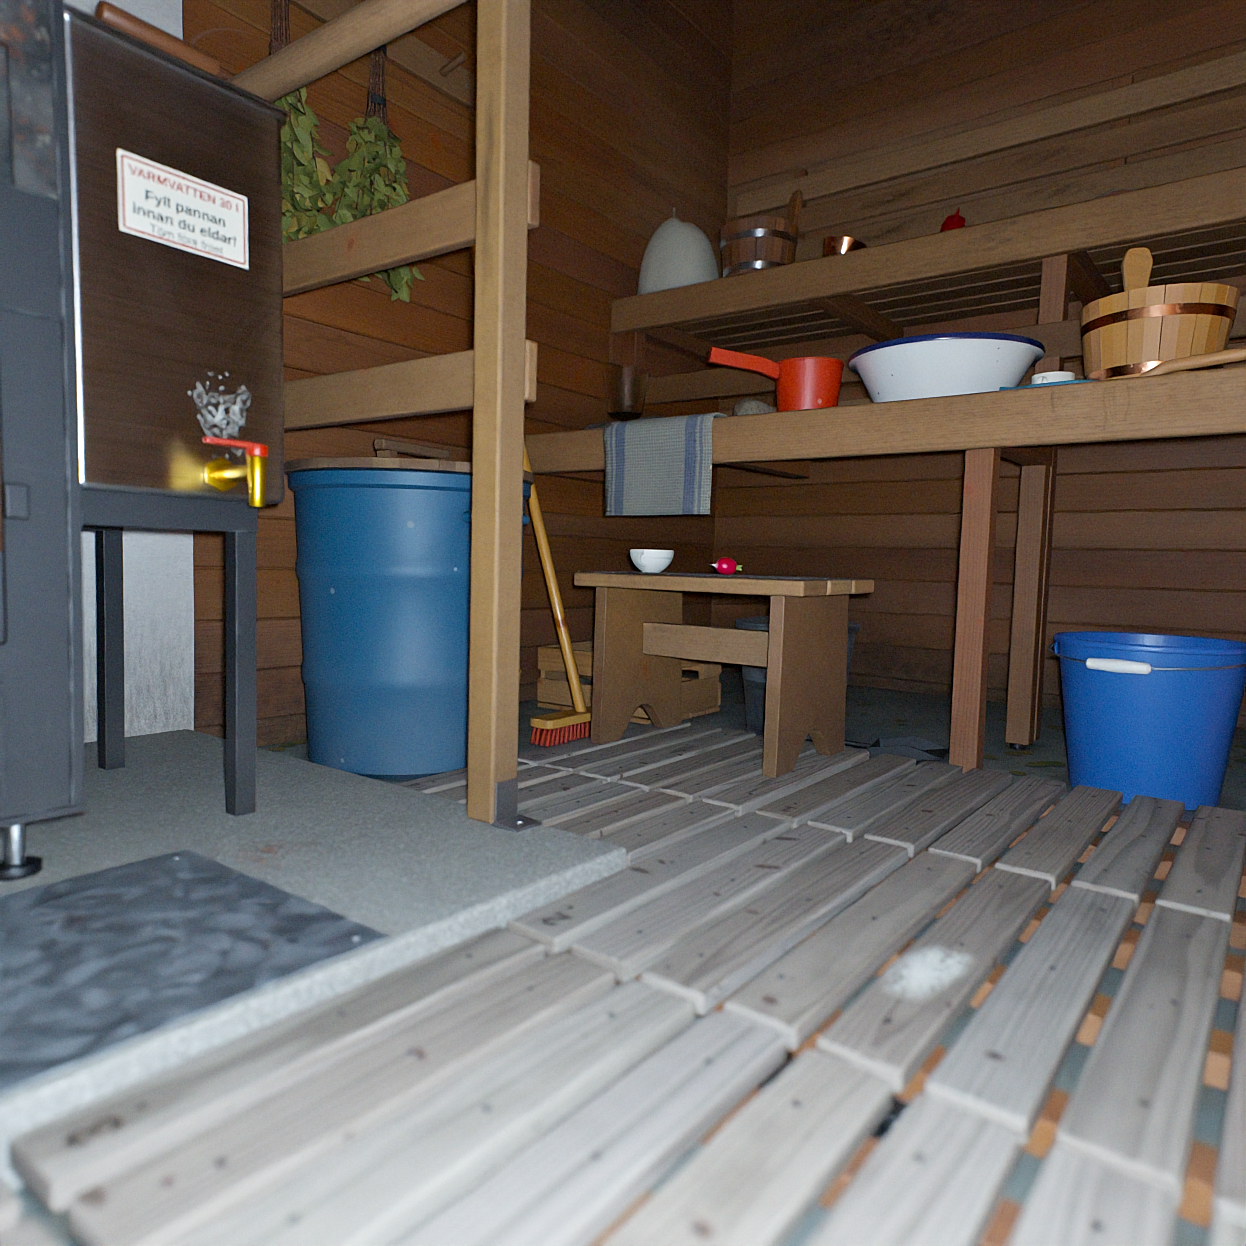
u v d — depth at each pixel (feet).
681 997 2.172
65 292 2.649
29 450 2.598
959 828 3.601
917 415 4.827
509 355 3.288
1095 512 7.307
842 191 8.400
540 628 7.391
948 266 6.038
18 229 2.550
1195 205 5.199
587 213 7.538
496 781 3.374
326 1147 1.618
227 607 3.394
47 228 2.605
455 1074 1.863
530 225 3.362
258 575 5.353
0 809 2.565
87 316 2.802
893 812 3.898
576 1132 1.647
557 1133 1.643
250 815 3.434
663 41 8.237
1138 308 4.516
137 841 3.106
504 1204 1.462
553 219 7.210
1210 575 6.852
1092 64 7.229
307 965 2.200
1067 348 5.707
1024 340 4.890
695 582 4.537
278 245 3.290
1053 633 7.527
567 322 7.421
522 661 7.242
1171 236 5.885
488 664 3.347
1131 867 3.200
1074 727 4.789
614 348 7.880
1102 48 7.185
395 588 4.555
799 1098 1.777
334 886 2.723
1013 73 7.581
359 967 2.259
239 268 3.177
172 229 2.988
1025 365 5.090
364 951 2.294
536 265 7.086
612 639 5.041
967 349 4.892
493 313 3.261
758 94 9.026
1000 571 7.763
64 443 2.668
